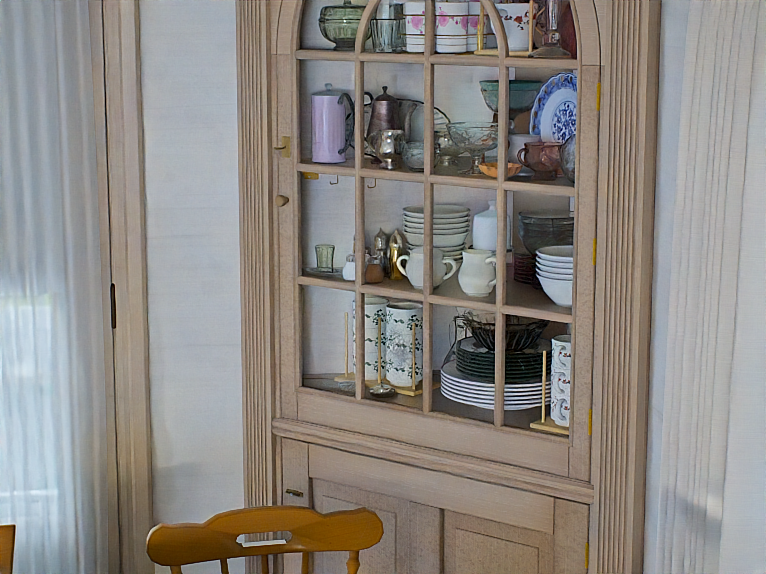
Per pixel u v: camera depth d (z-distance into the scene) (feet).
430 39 10.072
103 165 11.138
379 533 9.397
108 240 11.240
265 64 10.857
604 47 9.329
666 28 9.122
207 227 11.309
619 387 9.578
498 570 10.375
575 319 9.720
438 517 10.596
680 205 7.590
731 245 6.918
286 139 10.889
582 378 9.759
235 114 11.189
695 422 7.389
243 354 11.387
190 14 11.019
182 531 9.167
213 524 9.244
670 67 9.068
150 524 11.599
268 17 10.816
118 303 11.287
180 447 11.580
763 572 7.039
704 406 7.207
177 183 11.223
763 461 6.927
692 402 7.509
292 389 11.211
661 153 9.272
